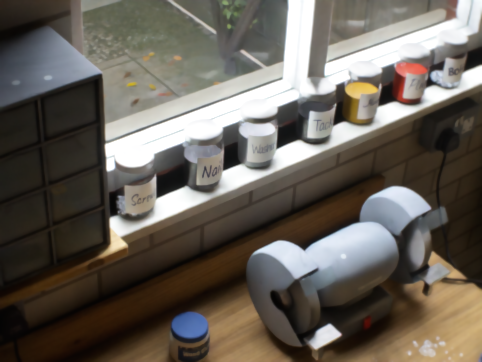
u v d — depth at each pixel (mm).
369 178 2017
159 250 1717
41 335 1595
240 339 1729
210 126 1619
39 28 1281
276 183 1823
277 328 1677
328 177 1920
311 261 1591
